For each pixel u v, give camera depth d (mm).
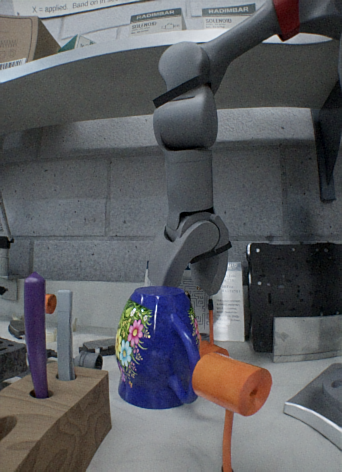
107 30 701
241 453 188
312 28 301
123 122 660
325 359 374
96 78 470
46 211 674
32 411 149
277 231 573
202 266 419
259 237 581
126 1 698
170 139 341
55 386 191
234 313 531
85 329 579
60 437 145
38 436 129
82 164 668
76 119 627
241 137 606
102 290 605
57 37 734
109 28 704
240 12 419
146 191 633
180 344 278
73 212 661
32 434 131
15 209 691
